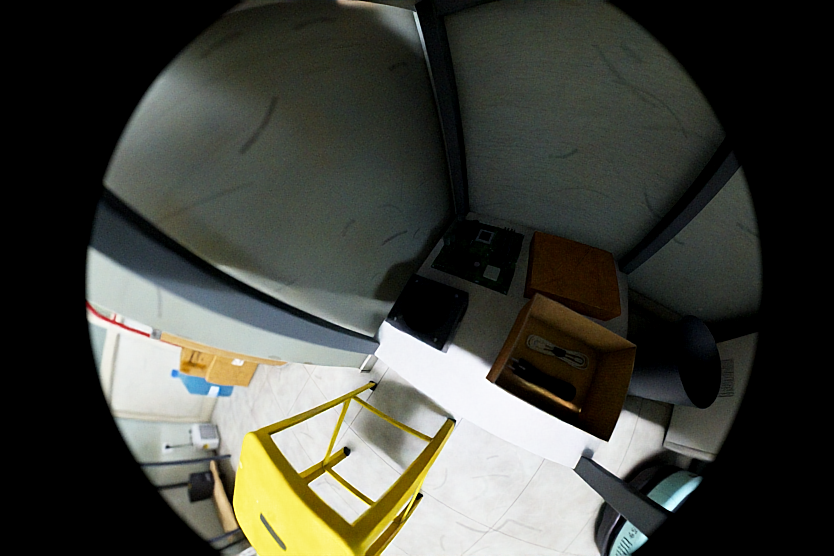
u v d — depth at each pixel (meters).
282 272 0.221
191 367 0.349
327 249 0.283
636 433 0.187
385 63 0.161
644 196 0.181
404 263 0.524
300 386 0.602
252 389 0.648
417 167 0.385
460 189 0.481
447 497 0.287
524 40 0.098
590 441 0.171
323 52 0.088
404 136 0.301
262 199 0.153
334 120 0.175
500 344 0.345
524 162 0.347
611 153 0.181
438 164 0.450
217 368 0.479
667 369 0.131
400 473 0.358
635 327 0.356
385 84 0.192
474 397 0.303
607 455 0.201
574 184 0.304
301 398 0.569
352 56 0.118
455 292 0.347
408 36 0.138
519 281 0.405
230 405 0.615
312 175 0.199
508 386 0.294
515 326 0.318
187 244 0.085
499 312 0.382
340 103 0.163
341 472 0.375
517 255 0.438
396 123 0.266
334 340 0.271
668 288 0.241
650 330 0.319
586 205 0.322
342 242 0.306
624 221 0.264
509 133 0.301
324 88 0.130
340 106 0.167
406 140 0.312
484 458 0.339
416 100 0.265
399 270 0.516
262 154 0.125
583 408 0.210
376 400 0.514
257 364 0.722
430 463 0.229
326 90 0.134
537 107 0.209
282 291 0.230
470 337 0.372
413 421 0.452
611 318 0.259
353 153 0.235
